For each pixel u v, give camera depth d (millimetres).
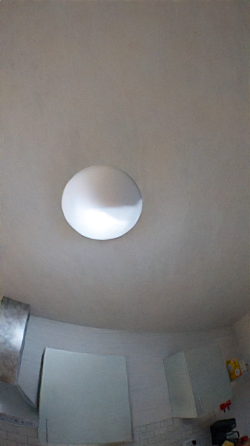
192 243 800
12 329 873
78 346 1194
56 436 362
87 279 912
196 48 295
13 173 520
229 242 827
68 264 827
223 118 446
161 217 691
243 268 1023
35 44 257
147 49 311
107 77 368
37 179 548
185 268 921
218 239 802
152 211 670
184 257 859
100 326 1393
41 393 572
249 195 647
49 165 523
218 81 363
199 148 519
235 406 899
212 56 306
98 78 367
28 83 341
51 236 710
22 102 377
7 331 838
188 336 1708
